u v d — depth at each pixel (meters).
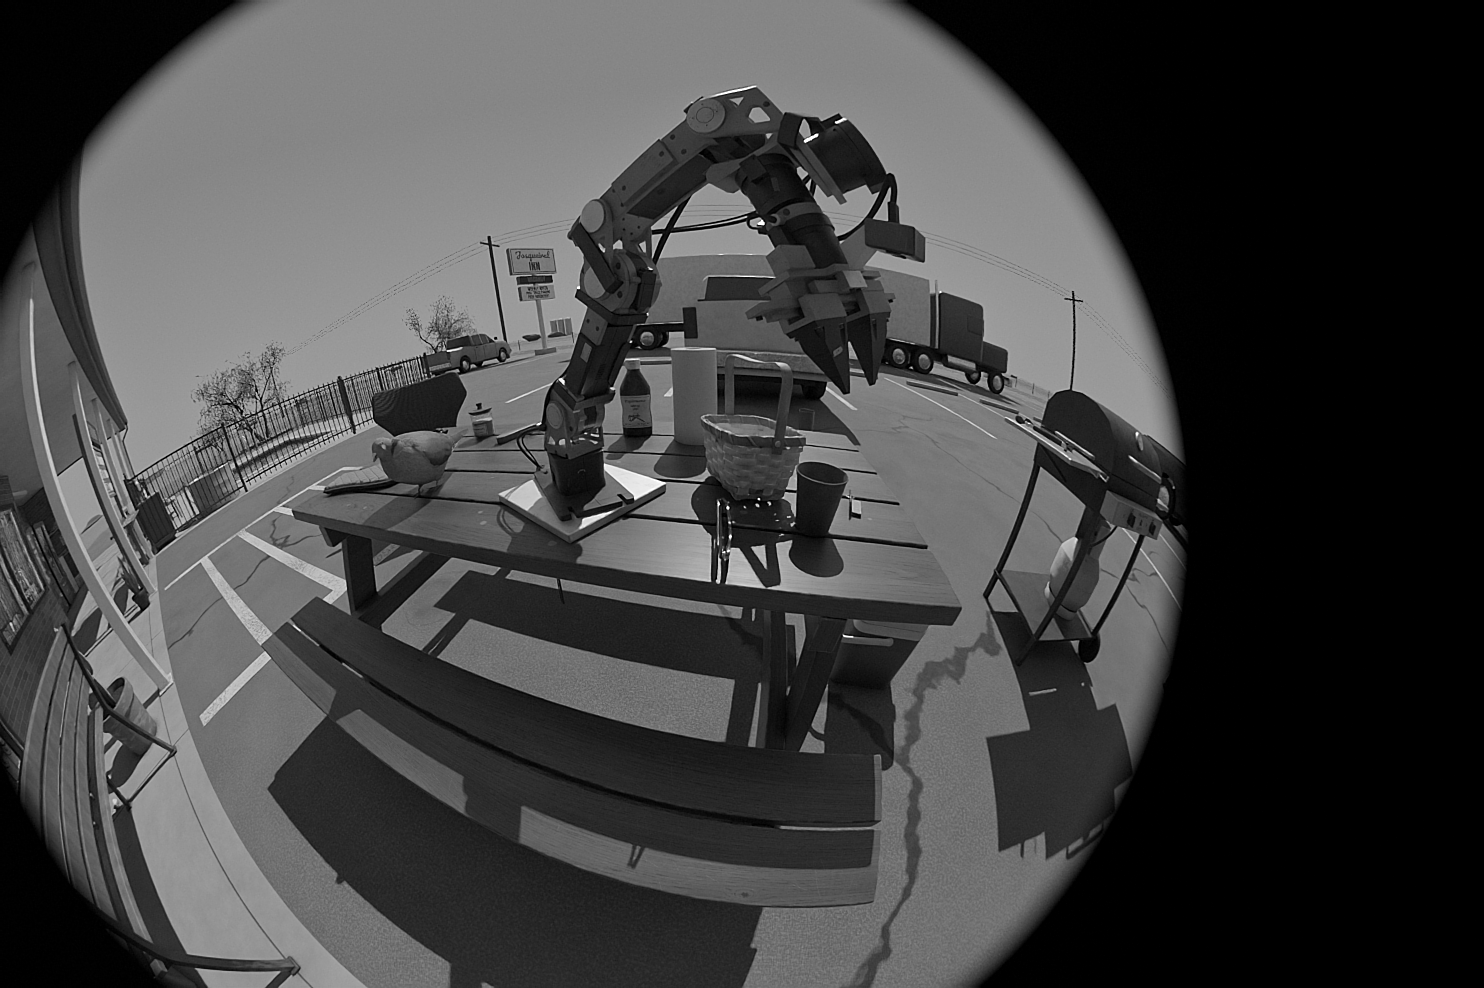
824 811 0.319
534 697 0.615
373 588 1.003
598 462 0.592
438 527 0.625
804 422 2.292
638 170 0.243
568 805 0.427
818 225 0.170
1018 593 0.660
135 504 2.440
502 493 0.677
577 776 0.470
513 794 0.449
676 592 0.435
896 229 0.114
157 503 2.843
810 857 0.266
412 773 0.479
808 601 0.361
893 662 0.735
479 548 0.549
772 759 0.426
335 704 0.605
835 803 0.323
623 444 0.886
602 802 0.425
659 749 0.491
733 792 0.397
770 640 0.676
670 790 0.425
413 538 0.617
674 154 0.210
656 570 0.444
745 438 0.481
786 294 0.196
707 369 0.731
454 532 0.601
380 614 0.988
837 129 0.097
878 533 0.422
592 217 0.313
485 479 0.799
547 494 0.621
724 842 0.332
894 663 0.734
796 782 0.378
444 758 0.508
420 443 0.691
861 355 0.225
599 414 0.545
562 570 0.497
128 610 1.627
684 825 0.371
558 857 0.353
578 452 0.574
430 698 0.625
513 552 0.524
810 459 0.684
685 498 0.599
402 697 0.630
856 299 0.199
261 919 0.267
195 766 0.657
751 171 0.170
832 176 0.133
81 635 1.161
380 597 0.988
